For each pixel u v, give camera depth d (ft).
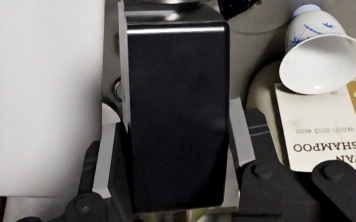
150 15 0.459
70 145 1.367
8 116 1.294
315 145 1.376
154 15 0.459
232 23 1.510
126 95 0.532
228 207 1.864
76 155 1.380
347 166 0.398
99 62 1.274
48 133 1.353
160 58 0.447
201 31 0.445
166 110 0.466
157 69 0.450
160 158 0.483
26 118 1.315
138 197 0.494
